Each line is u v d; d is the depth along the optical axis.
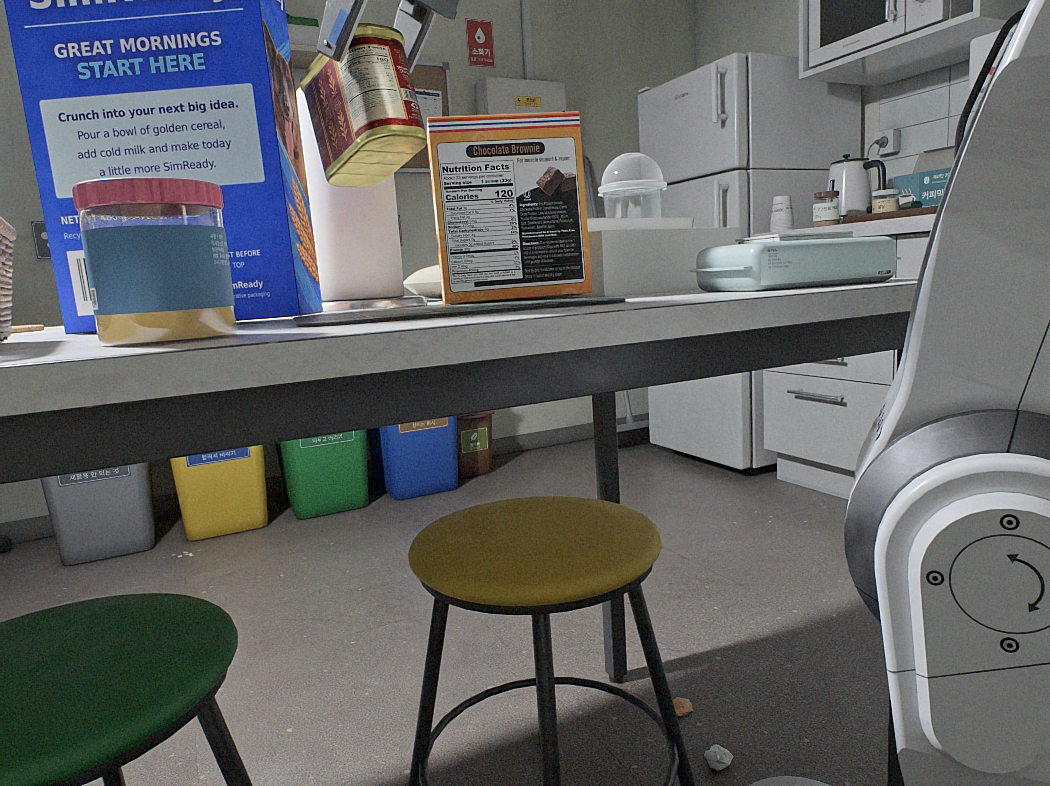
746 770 1.091
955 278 0.356
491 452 2.842
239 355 0.383
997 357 0.353
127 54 0.595
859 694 1.263
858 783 1.050
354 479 2.471
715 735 1.177
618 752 1.150
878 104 2.563
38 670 0.628
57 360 0.348
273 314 0.631
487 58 2.901
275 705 1.340
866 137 2.623
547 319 0.465
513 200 0.707
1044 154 0.323
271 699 1.361
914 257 1.908
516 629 1.573
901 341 0.687
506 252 0.710
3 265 0.517
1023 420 0.343
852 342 0.656
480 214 0.703
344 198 0.752
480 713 1.276
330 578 1.913
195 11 0.590
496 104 2.819
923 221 1.828
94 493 2.116
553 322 0.467
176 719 0.595
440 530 0.925
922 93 2.414
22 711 0.565
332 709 1.316
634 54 3.212
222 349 0.379
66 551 2.109
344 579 1.901
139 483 2.167
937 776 0.369
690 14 3.321
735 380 2.500
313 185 0.761
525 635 1.544
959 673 0.340
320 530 2.300
